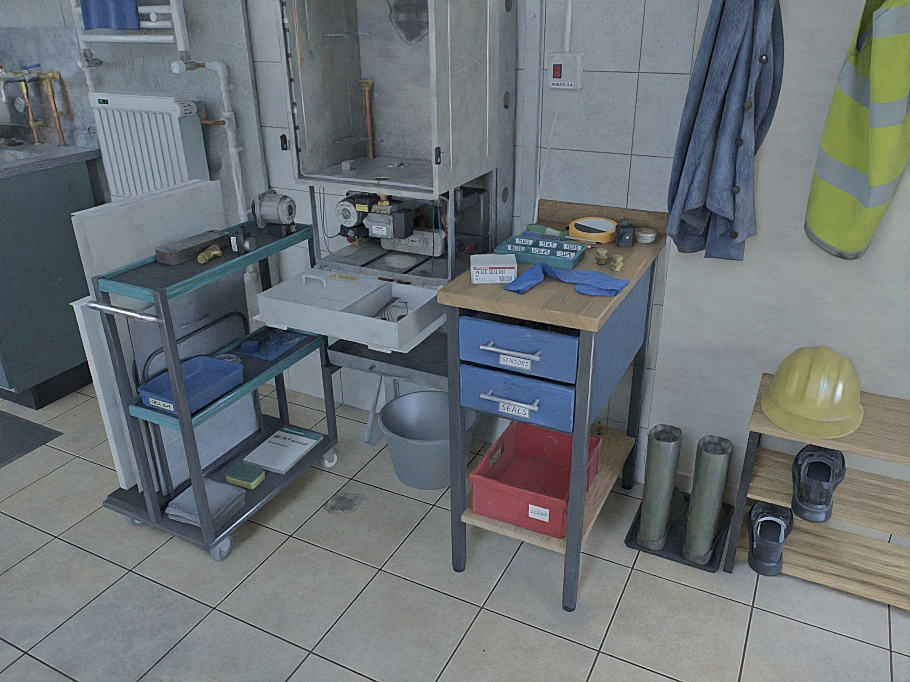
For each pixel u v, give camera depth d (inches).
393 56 75.30
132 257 70.75
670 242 74.98
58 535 81.13
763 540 70.59
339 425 101.29
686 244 71.94
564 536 68.12
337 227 94.17
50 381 107.18
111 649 66.62
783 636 66.90
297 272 100.49
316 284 71.38
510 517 69.98
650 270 74.84
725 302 74.99
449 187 66.14
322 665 64.69
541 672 63.70
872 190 59.15
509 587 72.94
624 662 64.55
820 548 74.89
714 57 61.51
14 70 109.12
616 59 70.35
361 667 64.43
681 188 66.08
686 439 83.24
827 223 63.85
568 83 72.18
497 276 62.22
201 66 90.51
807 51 63.10
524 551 77.66
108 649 66.62
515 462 79.32
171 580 74.48
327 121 74.26
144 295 61.79
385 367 79.75
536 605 70.73
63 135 109.20
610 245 71.86
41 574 75.53
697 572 74.47
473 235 76.12
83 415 104.72
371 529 81.24
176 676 63.85
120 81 100.10
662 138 71.26
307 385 108.52
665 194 73.26
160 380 72.01
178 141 92.71
